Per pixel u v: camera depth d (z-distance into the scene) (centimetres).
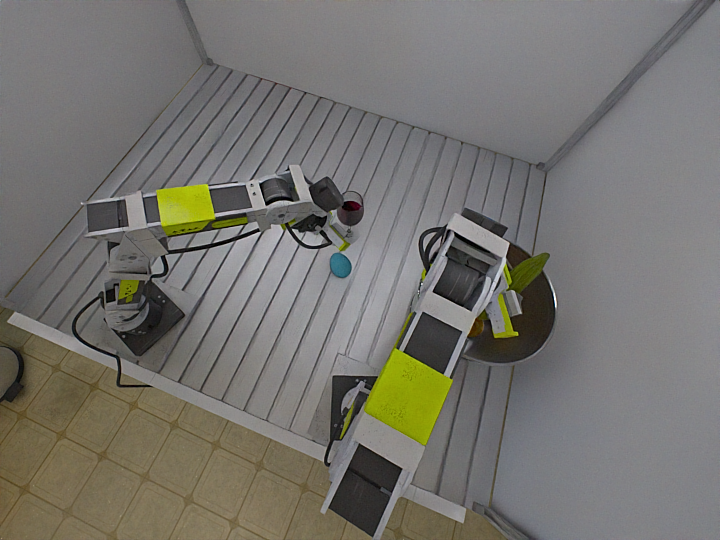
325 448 72.2
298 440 72.5
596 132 82.6
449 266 35.5
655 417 41.2
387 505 29.1
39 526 130.3
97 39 81.4
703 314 40.0
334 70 102.0
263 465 141.5
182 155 101.4
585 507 46.4
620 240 59.4
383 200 99.3
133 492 135.9
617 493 42.5
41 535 129.2
